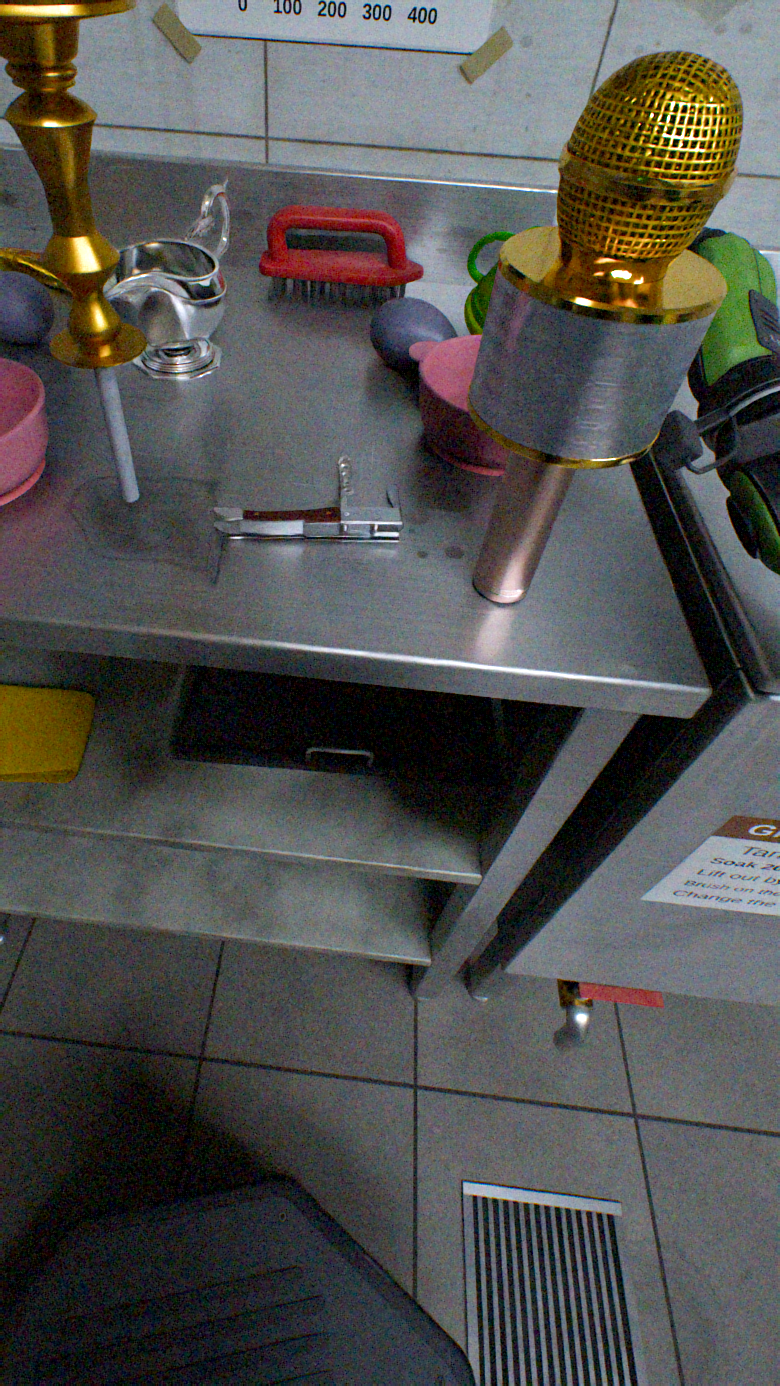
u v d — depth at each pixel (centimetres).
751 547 36.3
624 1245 82.3
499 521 36.1
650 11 56.8
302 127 65.4
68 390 54.1
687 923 60.1
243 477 47.2
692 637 38.7
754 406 37.4
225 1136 88.1
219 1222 64.8
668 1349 76.8
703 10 56.4
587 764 46.5
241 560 41.4
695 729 40.9
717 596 40.4
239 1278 62.3
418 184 65.9
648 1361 76.1
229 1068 93.2
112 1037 95.1
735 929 60.0
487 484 47.8
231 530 42.4
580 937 65.6
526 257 27.0
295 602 39.1
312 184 66.9
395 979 101.7
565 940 66.7
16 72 26.6
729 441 38.0
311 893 89.4
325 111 64.2
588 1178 86.8
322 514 41.9
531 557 36.9
